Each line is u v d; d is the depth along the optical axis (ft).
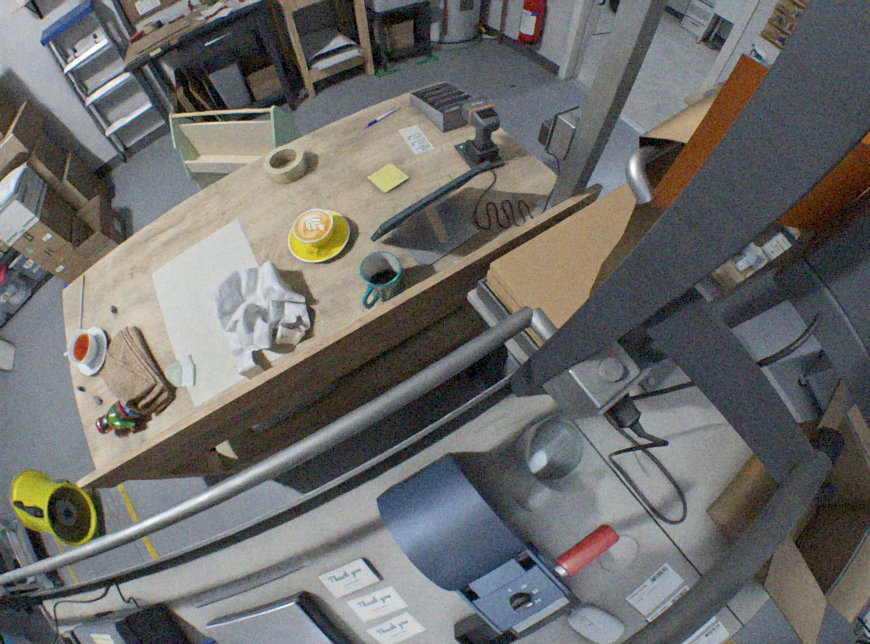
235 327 2.293
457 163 3.155
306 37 7.240
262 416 2.563
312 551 1.515
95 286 2.528
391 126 3.374
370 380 4.068
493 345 1.218
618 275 0.665
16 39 2.492
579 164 2.354
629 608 1.329
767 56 3.726
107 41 4.094
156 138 7.100
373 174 3.053
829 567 0.870
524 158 3.205
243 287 2.487
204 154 5.035
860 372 0.549
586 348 0.942
